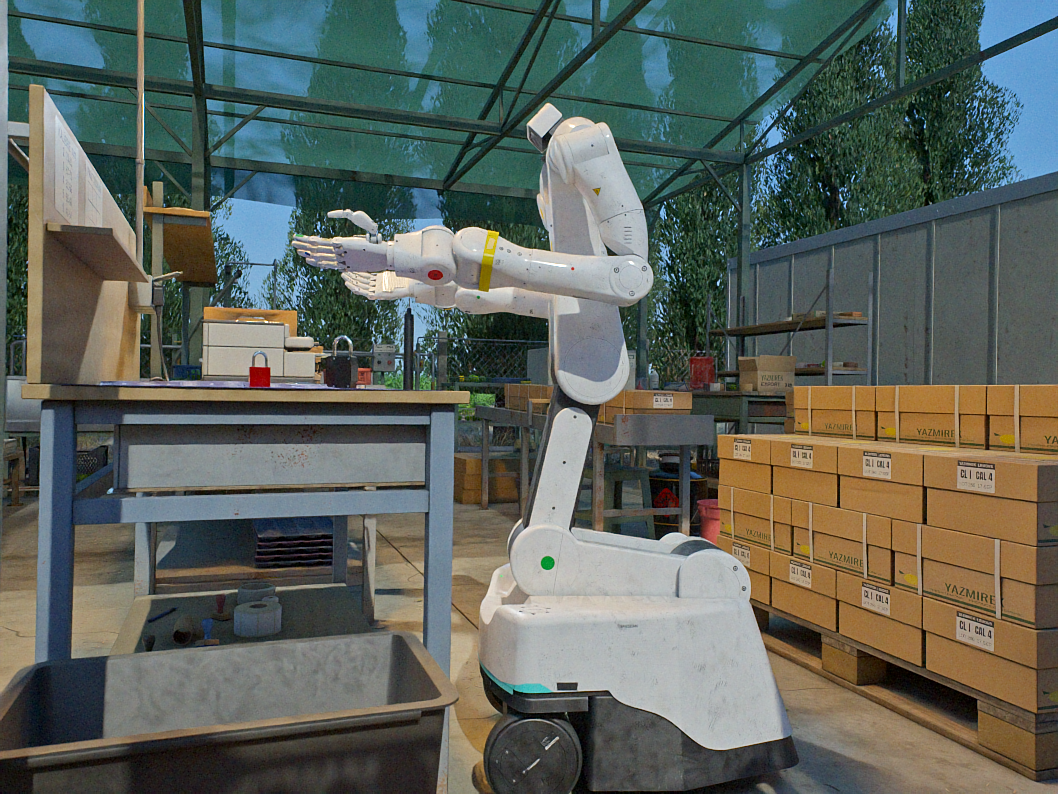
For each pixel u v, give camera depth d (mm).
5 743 982
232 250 10018
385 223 11012
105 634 2748
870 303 6022
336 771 1000
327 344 11133
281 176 8453
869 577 2249
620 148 7215
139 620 2186
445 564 1396
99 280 1712
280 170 8190
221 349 2037
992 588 1894
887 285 7348
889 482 2183
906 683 2391
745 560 2771
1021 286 6125
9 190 9916
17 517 5186
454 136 7910
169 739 920
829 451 2393
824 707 2190
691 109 7638
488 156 8325
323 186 8590
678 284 14395
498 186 8924
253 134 7647
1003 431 2229
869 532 2244
